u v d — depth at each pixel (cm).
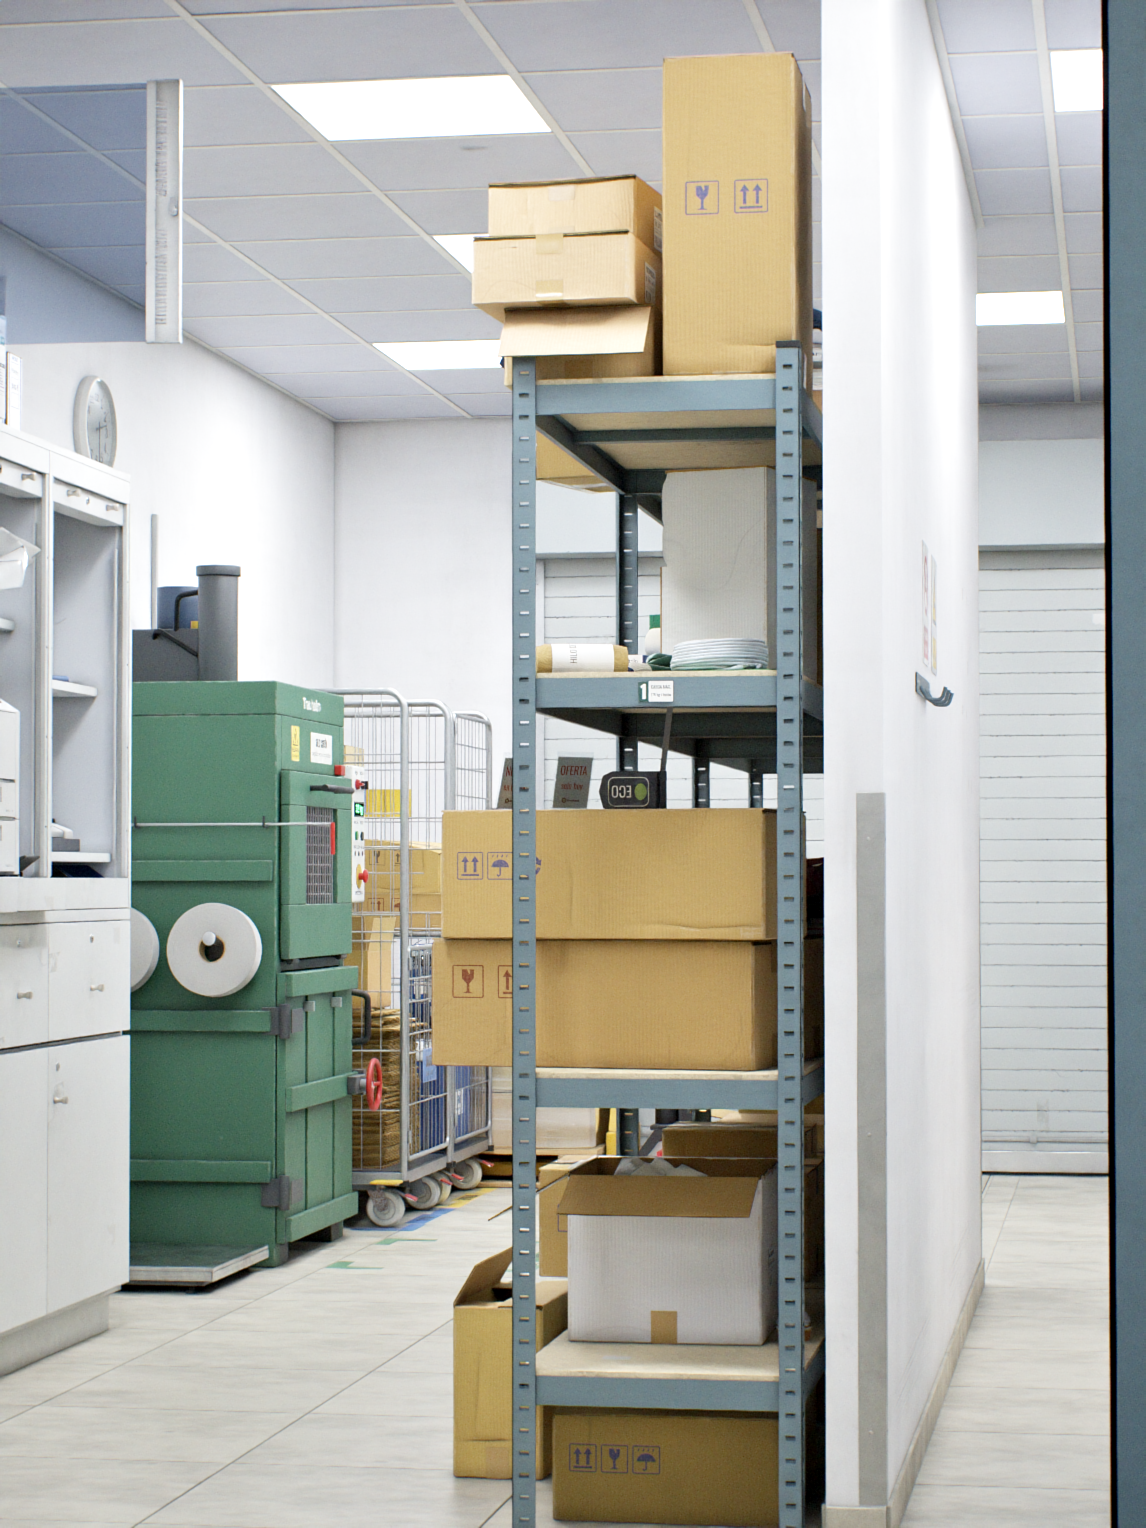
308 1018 979.0
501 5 689.0
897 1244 579.7
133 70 744.2
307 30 709.2
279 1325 827.3
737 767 883.9
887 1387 551.5
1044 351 1139.8
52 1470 623.9
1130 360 88.8
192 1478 615.5
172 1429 670.5
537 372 570.9
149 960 948.7
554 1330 623.2
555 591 1284.6
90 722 825.5
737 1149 725.2
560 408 564.1
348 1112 1028.5
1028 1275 931.4
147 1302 872.6
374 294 1028.5
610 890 569.5
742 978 564.0
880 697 552.4
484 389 1227.5
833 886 552.7
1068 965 1246.5
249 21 701.7
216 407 1141.6
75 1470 623.9
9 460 739.1
